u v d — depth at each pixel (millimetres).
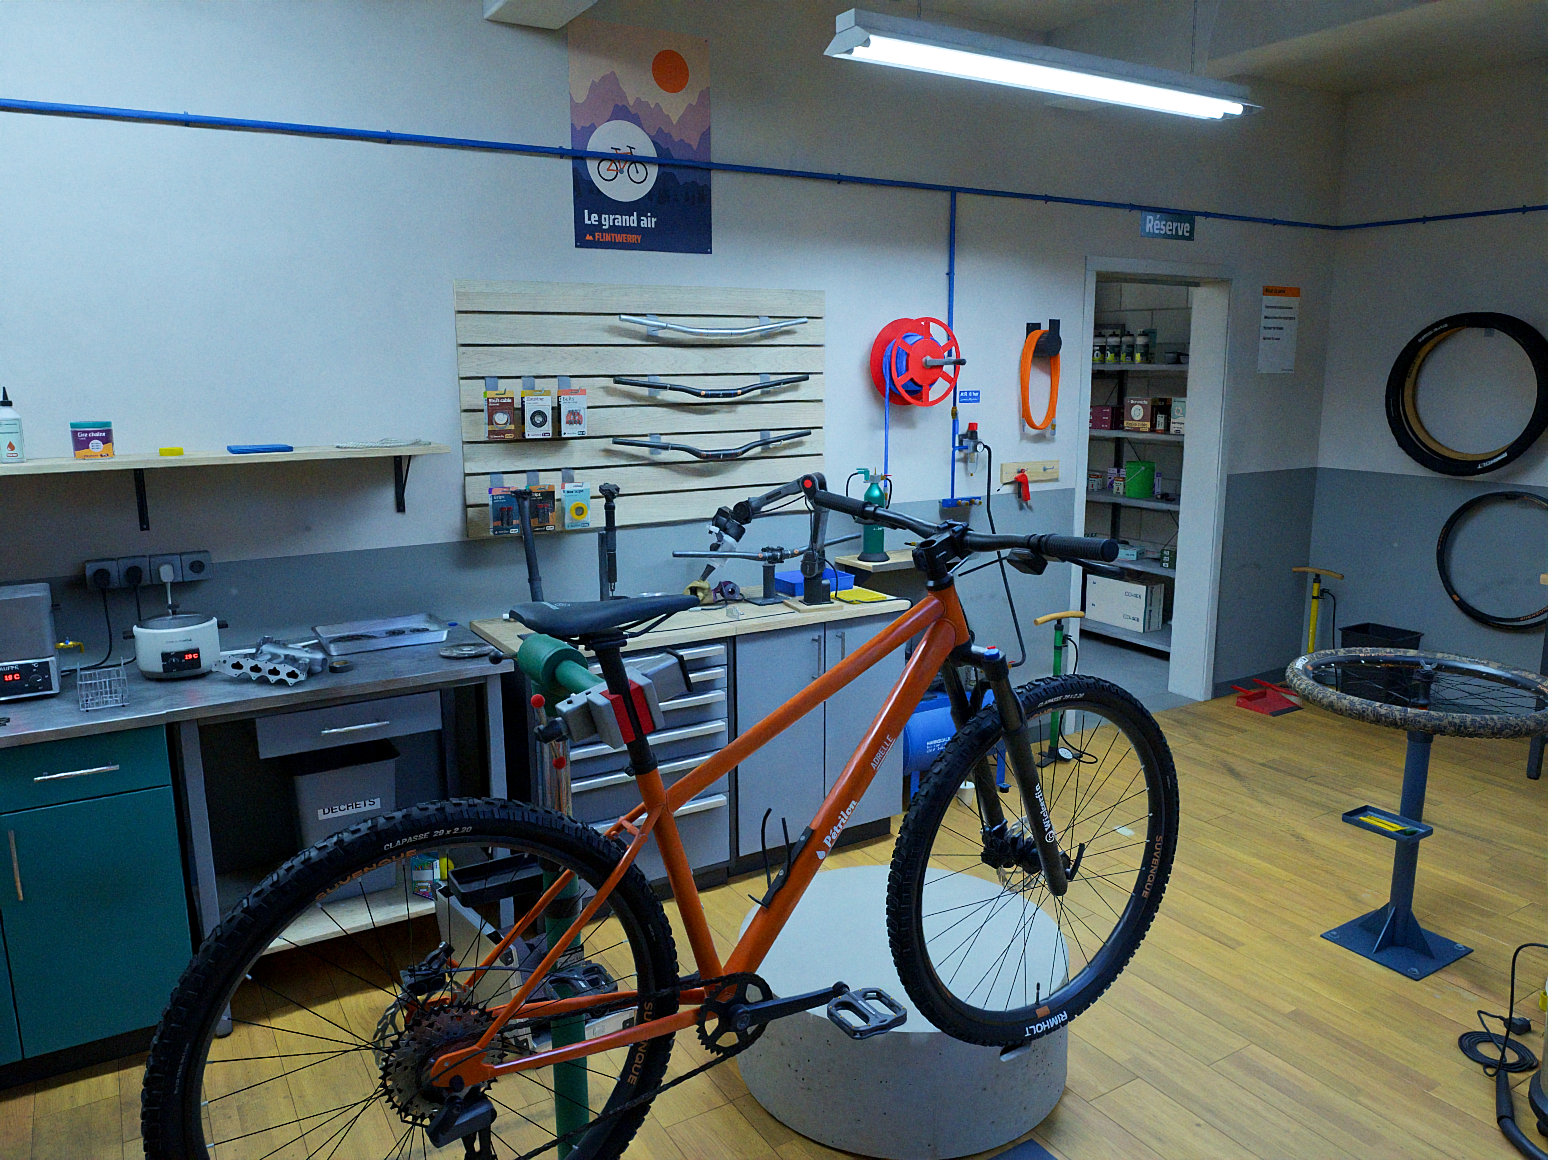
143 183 2949
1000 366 4610
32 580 2963
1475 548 5220
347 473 3341
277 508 3255
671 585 3976
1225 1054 2779
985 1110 2408
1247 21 3693
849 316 4184
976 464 4628
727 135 3807
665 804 1627
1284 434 5676
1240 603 5709
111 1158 2421
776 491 3744
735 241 3888
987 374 4581
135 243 2962
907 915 1908
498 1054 1540
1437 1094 2613
